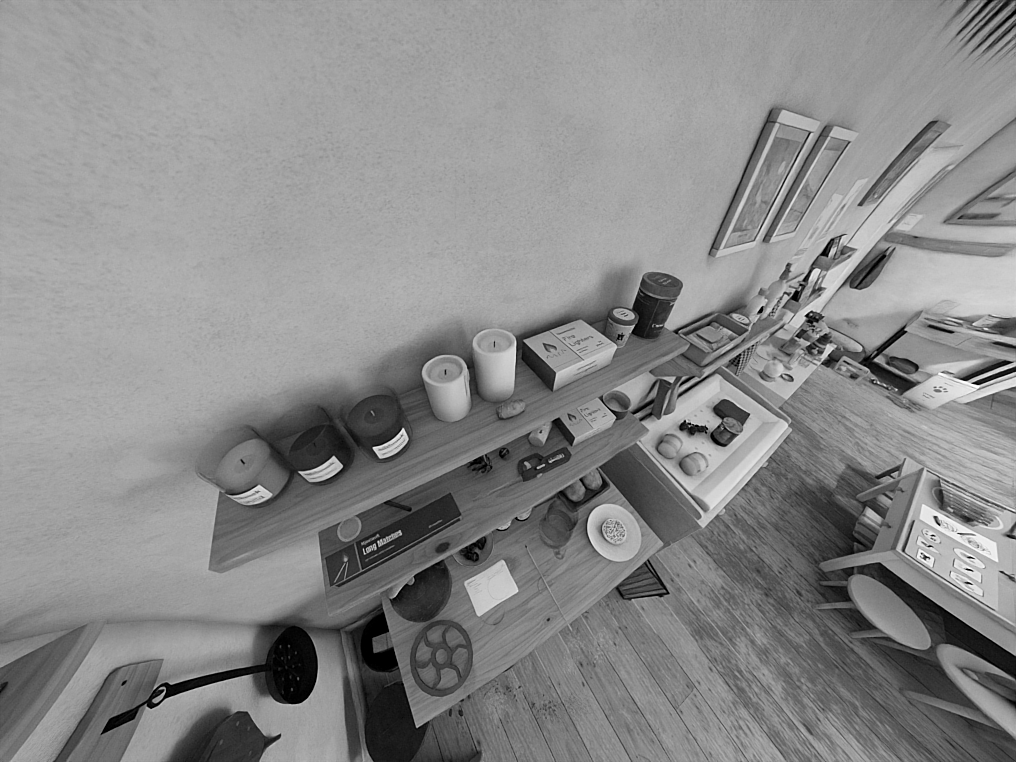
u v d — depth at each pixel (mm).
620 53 297
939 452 1996
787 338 1970
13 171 158
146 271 215
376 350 403
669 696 1112
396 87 231
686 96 378
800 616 1290
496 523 607
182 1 150
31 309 191
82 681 411
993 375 2086
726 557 1552
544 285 490
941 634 1198
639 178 440
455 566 868
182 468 346
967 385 2140
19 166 157
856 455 2009
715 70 369
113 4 143
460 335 467
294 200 248
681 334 885
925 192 2222
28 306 190
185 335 262
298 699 702
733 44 354
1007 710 936
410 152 272
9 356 201
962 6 592
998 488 1776
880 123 779
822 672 1127
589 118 337
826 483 1851
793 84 467
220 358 296
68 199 170
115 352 234
